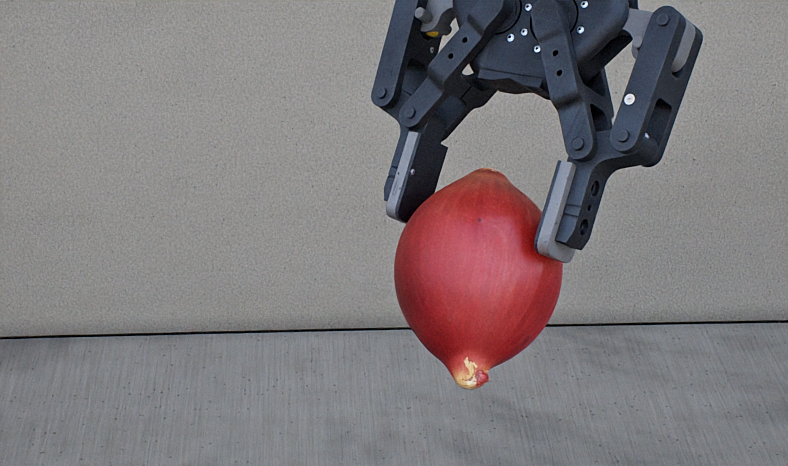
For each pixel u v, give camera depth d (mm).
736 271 2222
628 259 2203
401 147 653
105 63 2016
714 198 2163
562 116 605
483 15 630
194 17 1992
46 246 2140
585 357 2171
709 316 2257
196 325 2215
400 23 663
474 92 653
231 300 2198
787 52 2063
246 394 2082
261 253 2164
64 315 2194
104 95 2037
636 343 2205
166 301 2193
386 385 2104
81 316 2196
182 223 2134
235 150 2086
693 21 2034
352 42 2020
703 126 2108
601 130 617
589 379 2123
